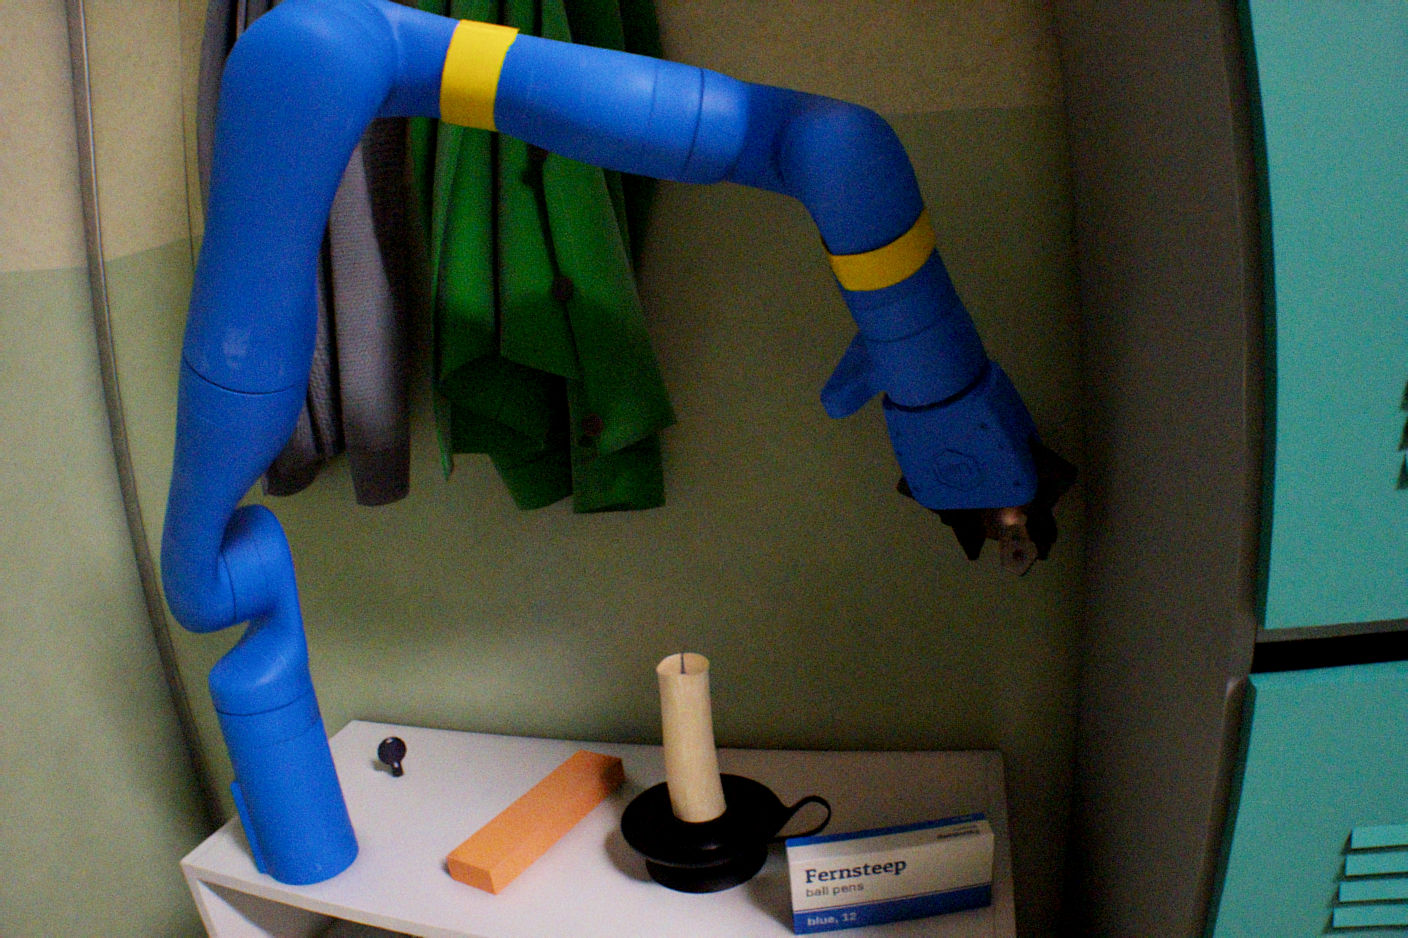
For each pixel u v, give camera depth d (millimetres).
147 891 988
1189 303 400
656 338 828
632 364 704
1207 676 385
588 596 901
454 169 658
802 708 876
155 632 1068
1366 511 309
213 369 497
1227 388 350
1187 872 394
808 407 811
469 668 954
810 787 812
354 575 964
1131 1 424
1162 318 456
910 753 853
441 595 942
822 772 837
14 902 807
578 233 658
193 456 540
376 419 778
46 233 900
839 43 734
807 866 596
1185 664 427
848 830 737
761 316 802
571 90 463
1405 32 267
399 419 815
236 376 502
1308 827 341
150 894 992
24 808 833
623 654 907
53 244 912
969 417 595
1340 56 275
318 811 687
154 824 1022
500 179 660
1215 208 342
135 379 988
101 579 986
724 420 830
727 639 877
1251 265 317
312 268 484
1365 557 313
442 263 665
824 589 844
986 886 608
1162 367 465
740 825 714
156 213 930
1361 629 335
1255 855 350
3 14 825
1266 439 325
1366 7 268
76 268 950
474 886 686
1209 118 331
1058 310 743
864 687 857
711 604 873
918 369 575
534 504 824
